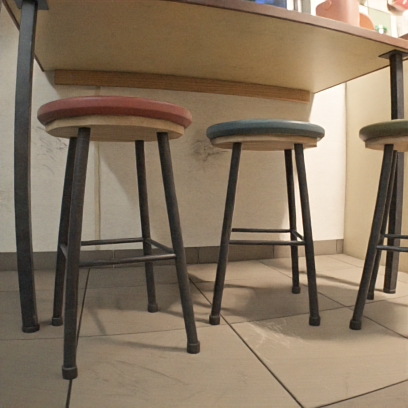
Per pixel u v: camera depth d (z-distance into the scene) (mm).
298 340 688
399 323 748
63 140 1184
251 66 1130
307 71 1156
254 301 931
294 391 506
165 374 559
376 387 501
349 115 1486
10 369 535
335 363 587
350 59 1006
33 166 1161
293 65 1101
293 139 738
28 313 684
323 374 552
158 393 502
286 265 1336
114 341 674
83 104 512
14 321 736
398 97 918
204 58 1061
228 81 1307
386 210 863
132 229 1278
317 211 1499
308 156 1466
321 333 717
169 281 1112
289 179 933
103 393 494
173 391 509
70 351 528
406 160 1181
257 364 595
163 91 1272
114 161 1241
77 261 544
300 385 522
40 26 782
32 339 655
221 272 776
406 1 1462
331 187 1512
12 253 1155
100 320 778
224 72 1205
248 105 1371
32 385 496
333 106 1487
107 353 623
